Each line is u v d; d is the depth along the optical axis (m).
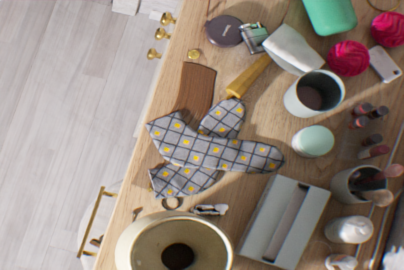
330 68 1.465
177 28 1.501
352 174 1.289
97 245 1.658
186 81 1.474
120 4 2.210
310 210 1.364
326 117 1.459
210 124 1.448
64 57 2.256
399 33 1.444
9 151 2.183
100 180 2.165
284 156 1.439
